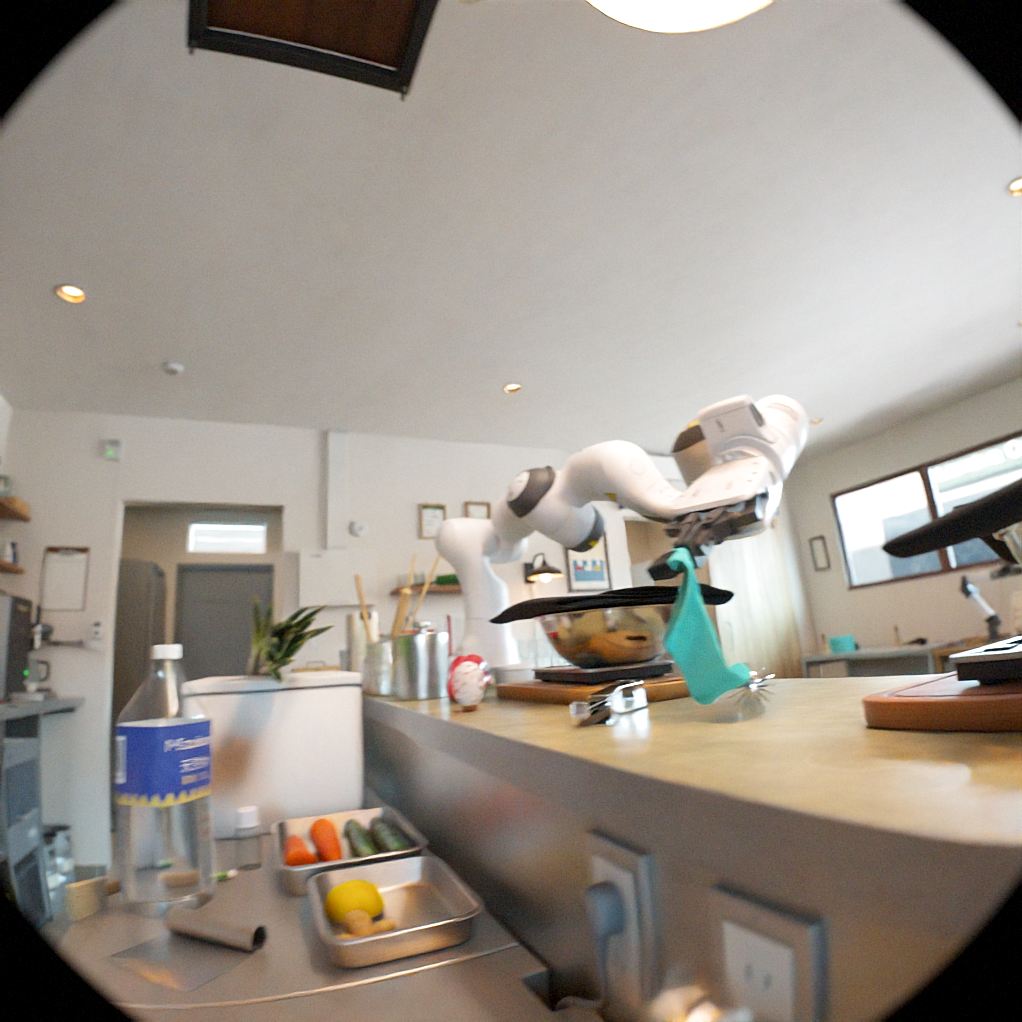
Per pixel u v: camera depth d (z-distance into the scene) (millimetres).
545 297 2320
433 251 1995
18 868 1635
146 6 1013
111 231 1696
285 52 918
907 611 4025
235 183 1594
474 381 2999
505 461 3953
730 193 1795
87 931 472
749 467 598
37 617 2179
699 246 2060
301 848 678
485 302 2323
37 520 2693
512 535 1254
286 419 3276
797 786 253
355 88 1342
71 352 2340
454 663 926
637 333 2648
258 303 2188
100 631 2671
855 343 2848
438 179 1674
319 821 795
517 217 1862
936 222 1919
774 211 1882
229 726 876
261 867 707
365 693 1282
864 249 2090
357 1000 398
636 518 4364
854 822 195
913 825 179
